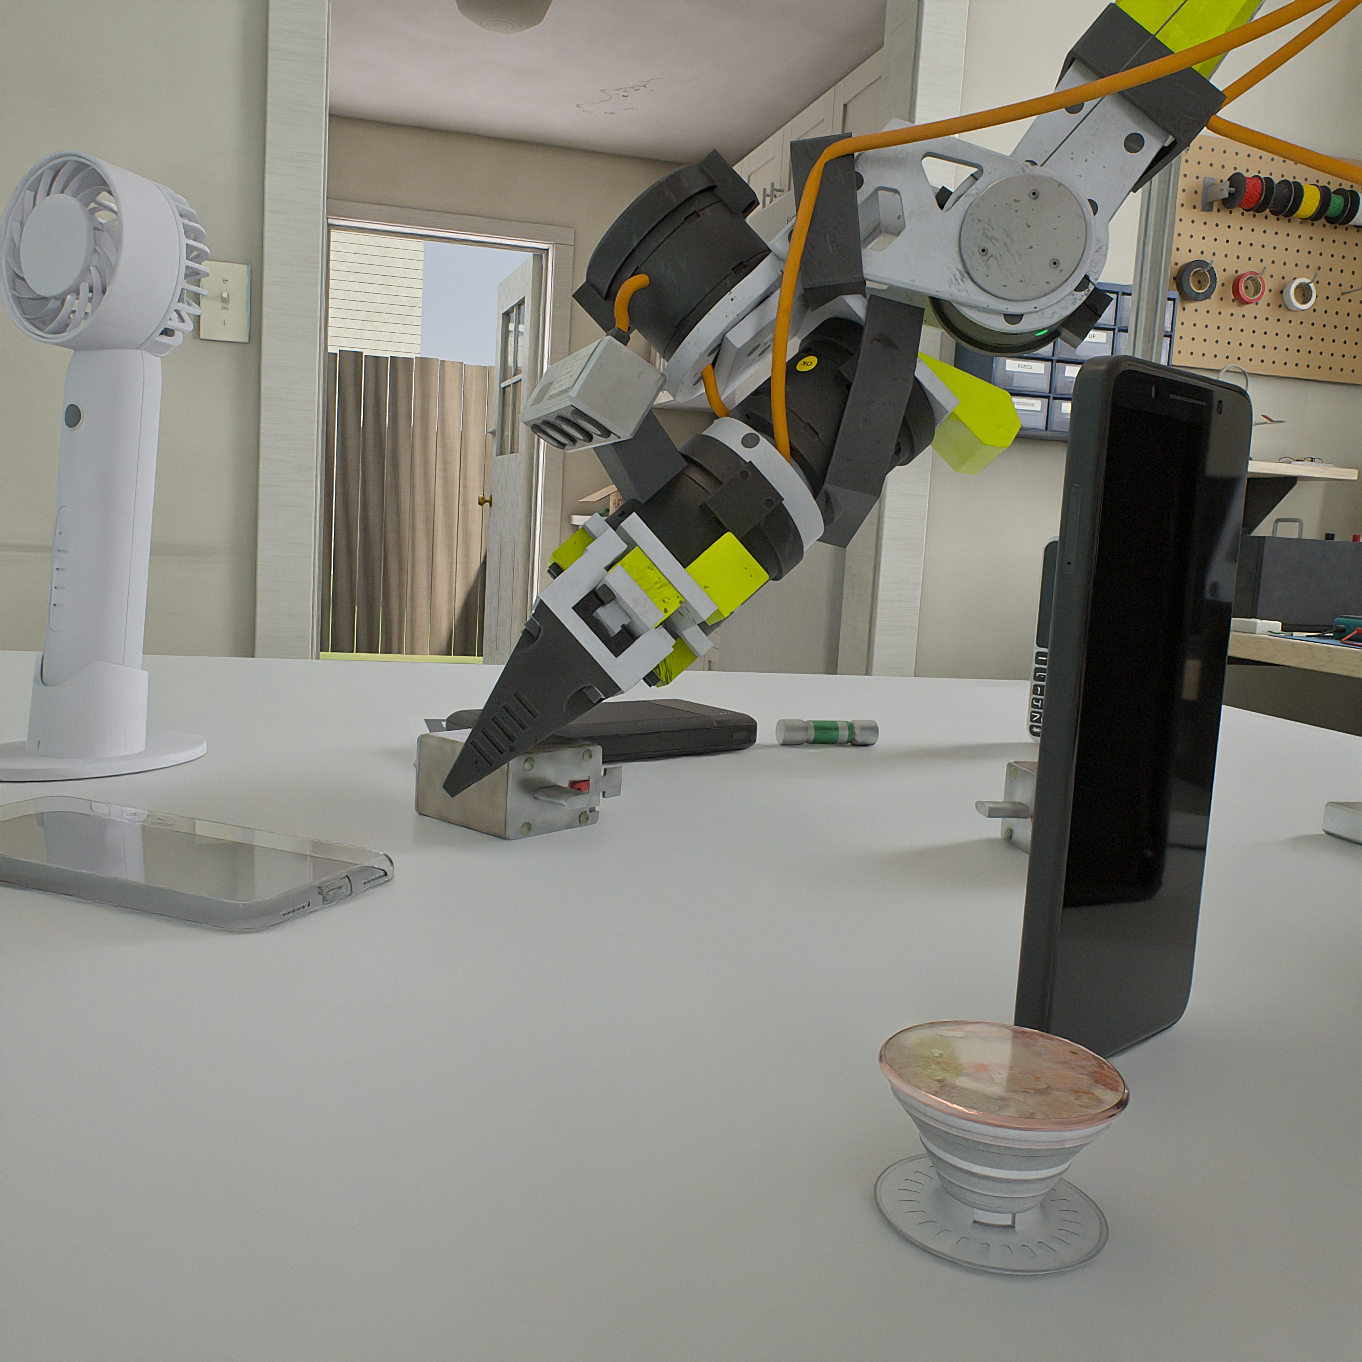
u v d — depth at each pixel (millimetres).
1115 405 248
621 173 5544
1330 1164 240
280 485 1973
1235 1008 320
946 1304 189
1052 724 255
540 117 5071
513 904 369
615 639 398
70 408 503
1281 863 473
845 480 463
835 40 4089
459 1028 279
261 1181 212
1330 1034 306
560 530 5673
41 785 479
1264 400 2434
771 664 2897
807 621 2692
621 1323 180
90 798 463
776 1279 193
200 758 544
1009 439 480
